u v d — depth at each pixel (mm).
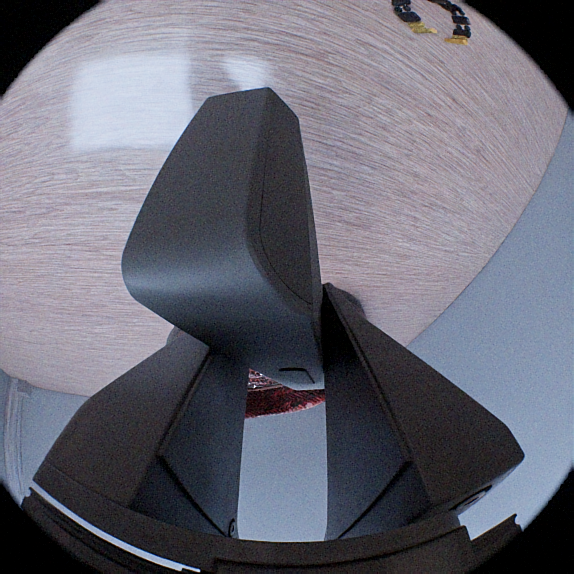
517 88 103
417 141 173
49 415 353
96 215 162
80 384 387
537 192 232
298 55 110
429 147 178
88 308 237
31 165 101
